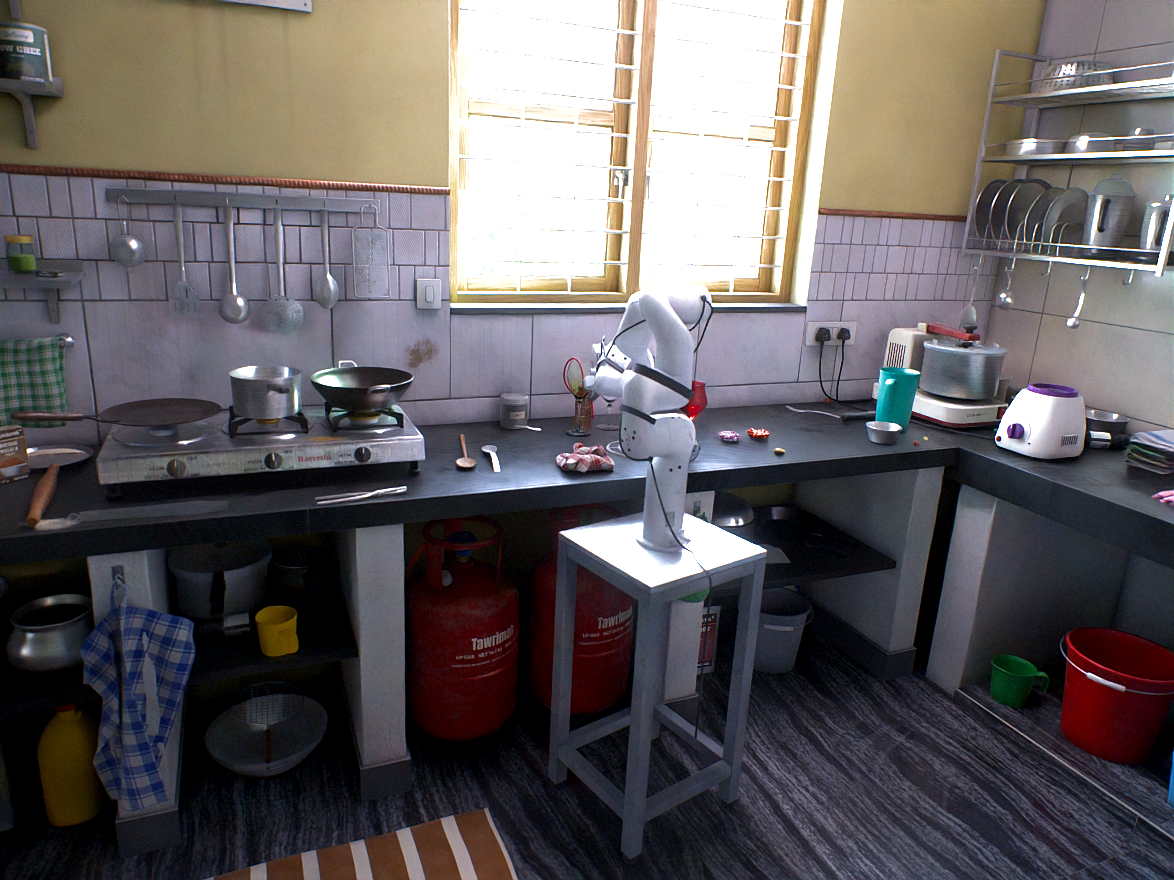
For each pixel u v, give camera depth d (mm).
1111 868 1987
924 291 3116
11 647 1794
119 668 1751
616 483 2090
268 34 2052
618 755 2304
